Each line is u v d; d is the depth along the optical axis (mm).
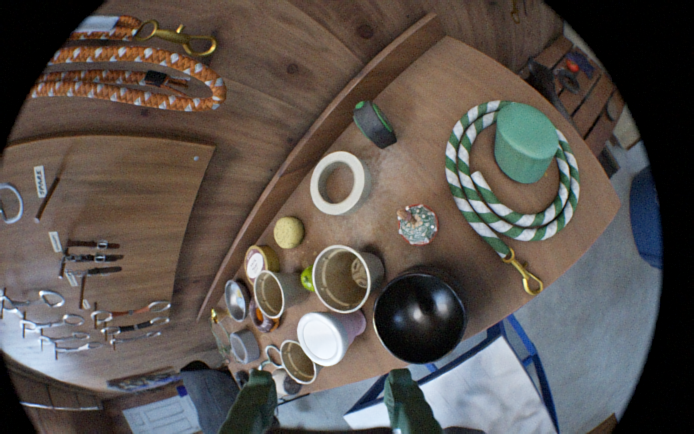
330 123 324
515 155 144
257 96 240
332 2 131
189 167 264
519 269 197
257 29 142
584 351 424
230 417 80
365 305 362
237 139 291
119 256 258
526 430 210
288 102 275
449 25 179
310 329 315
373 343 356
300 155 362
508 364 282
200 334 1116
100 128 124
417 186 288
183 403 3162
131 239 290
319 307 429
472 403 323
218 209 406
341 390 1547
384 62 235
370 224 344
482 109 191
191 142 232
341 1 131
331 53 217
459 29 186
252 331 613
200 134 245
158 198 270
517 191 195
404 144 291
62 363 355
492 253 228
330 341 292
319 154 384
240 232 488
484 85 185
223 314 662
